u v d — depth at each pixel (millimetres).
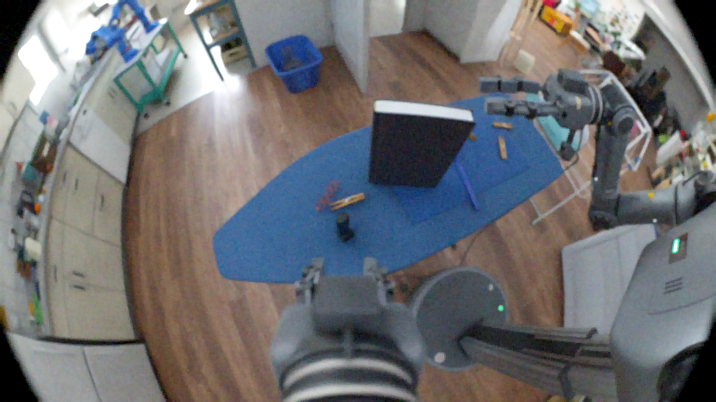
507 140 554
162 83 1693
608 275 757
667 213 148
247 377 1018
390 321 116
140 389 660
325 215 481
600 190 302
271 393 988
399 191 497
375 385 68
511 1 1271
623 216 279
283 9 1489
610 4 1370
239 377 1013
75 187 756
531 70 2041
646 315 93
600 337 266
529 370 403
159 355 999
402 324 113
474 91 1802
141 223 1358
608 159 240
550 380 314
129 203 1424
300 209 486
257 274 435
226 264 441
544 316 1108
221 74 1826
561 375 277
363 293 108
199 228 1352
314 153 536
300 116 1671
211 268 1258
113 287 948
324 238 463
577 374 241
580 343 311
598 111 184
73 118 715
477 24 1512
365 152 536
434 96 1755
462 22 1595
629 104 144
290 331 104
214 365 1027
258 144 1584
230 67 1985
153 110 1838
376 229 469
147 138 1683
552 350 381
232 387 981
